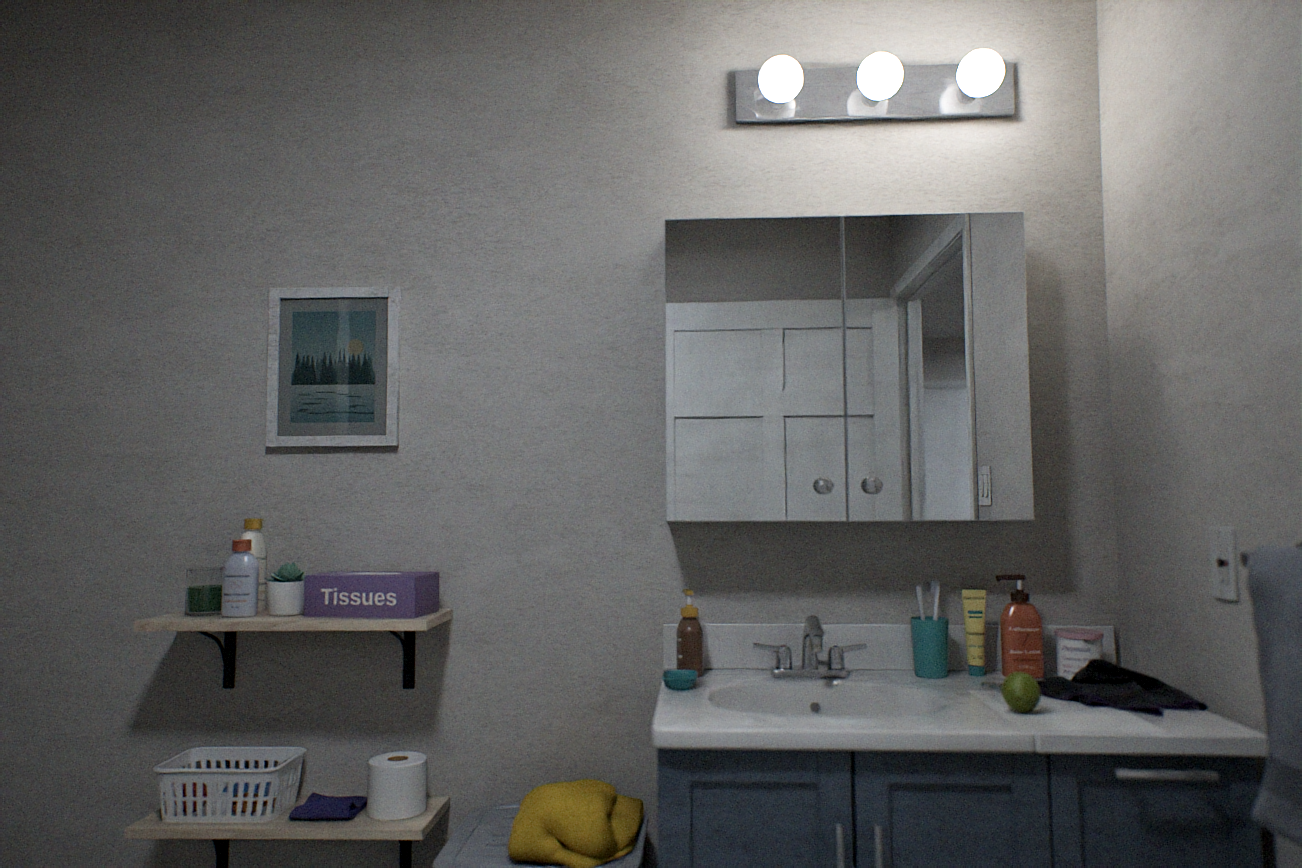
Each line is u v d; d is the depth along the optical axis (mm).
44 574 2072
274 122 2125
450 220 2089
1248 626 1505
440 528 2038
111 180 2133
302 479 2061
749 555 2002
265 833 1809
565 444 2039
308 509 2055
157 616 1922
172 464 2077
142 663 2047
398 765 1857
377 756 1924
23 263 2128
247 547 1918
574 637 2007
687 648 1872
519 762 1993
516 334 2062
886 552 1989
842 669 1870
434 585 1947
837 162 2057
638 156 2079
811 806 1472
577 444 2038
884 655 1954
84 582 2067
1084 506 1977
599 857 1629
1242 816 1434
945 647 1871
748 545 2004
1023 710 1552
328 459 2061
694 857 1475
